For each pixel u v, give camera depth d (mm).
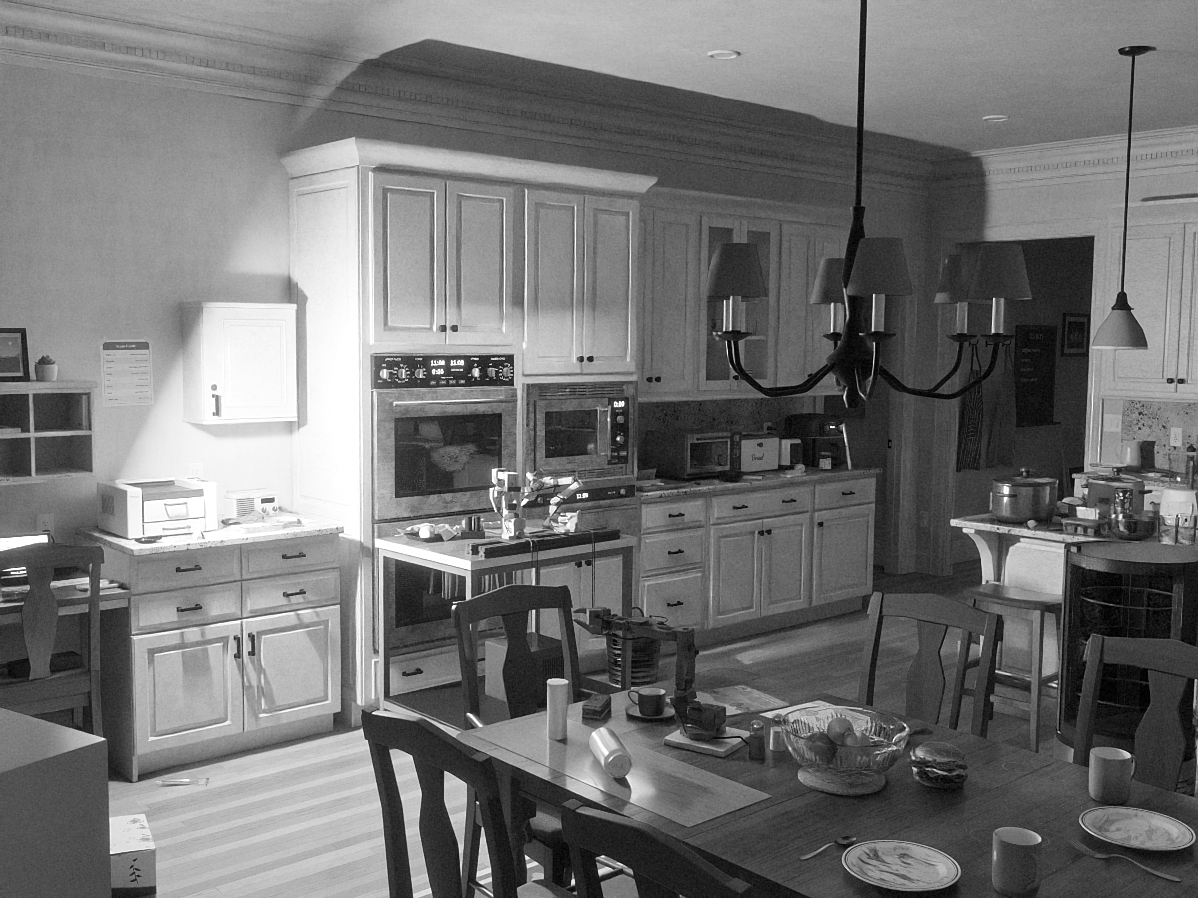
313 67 5526
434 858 2389
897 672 6344
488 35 5184
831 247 7631
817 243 7535
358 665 5298
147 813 4394
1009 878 2114
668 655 6638
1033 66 5672
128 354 5141
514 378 5731
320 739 5212
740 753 2842
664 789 2608
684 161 7219
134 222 5118
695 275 6878
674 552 6454
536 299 5769
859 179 2557
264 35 5173
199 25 4991
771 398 7864
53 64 4847
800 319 7483
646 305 6616
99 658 4444
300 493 5641
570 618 3680
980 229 8552
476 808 3414
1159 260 7307
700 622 6680
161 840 4162
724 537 6766
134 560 4622
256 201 5468
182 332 5279
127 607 4647
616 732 2984
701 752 2844
